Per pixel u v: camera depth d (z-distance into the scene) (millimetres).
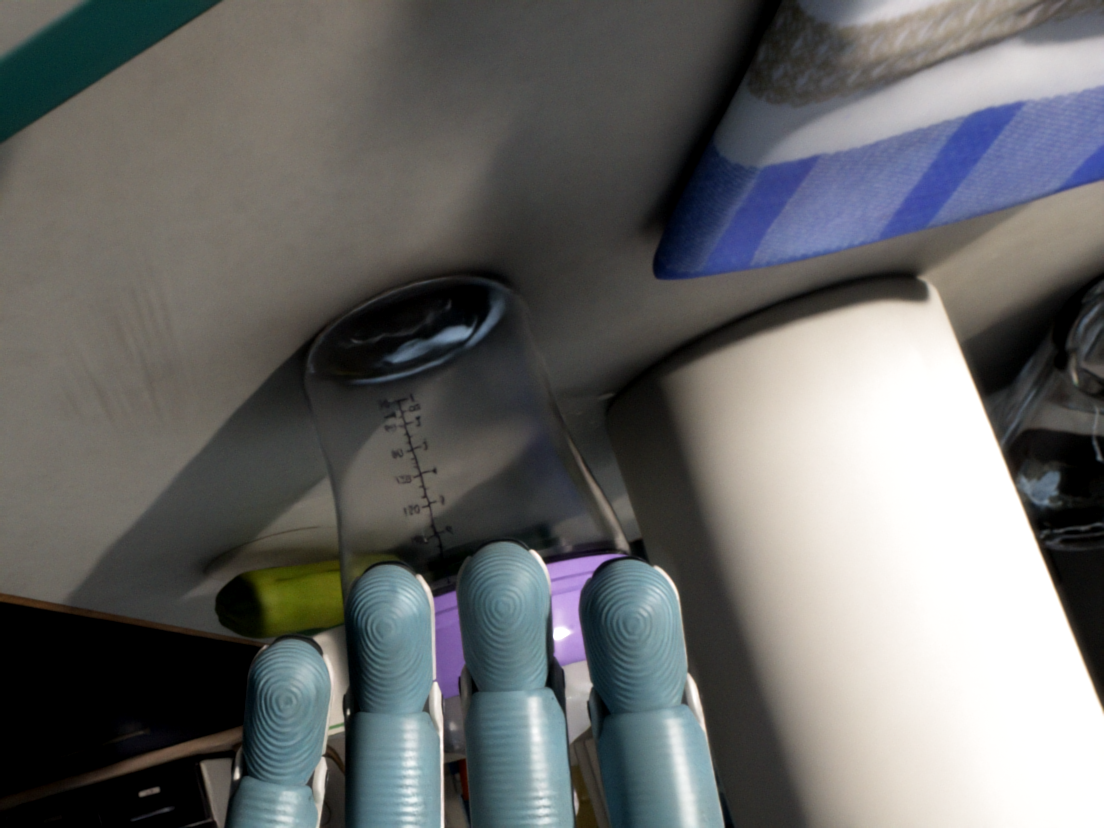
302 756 134
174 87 161
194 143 175
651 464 360
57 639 2510
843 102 191
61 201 181
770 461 323
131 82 158
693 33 182
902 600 305
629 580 135
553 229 238
